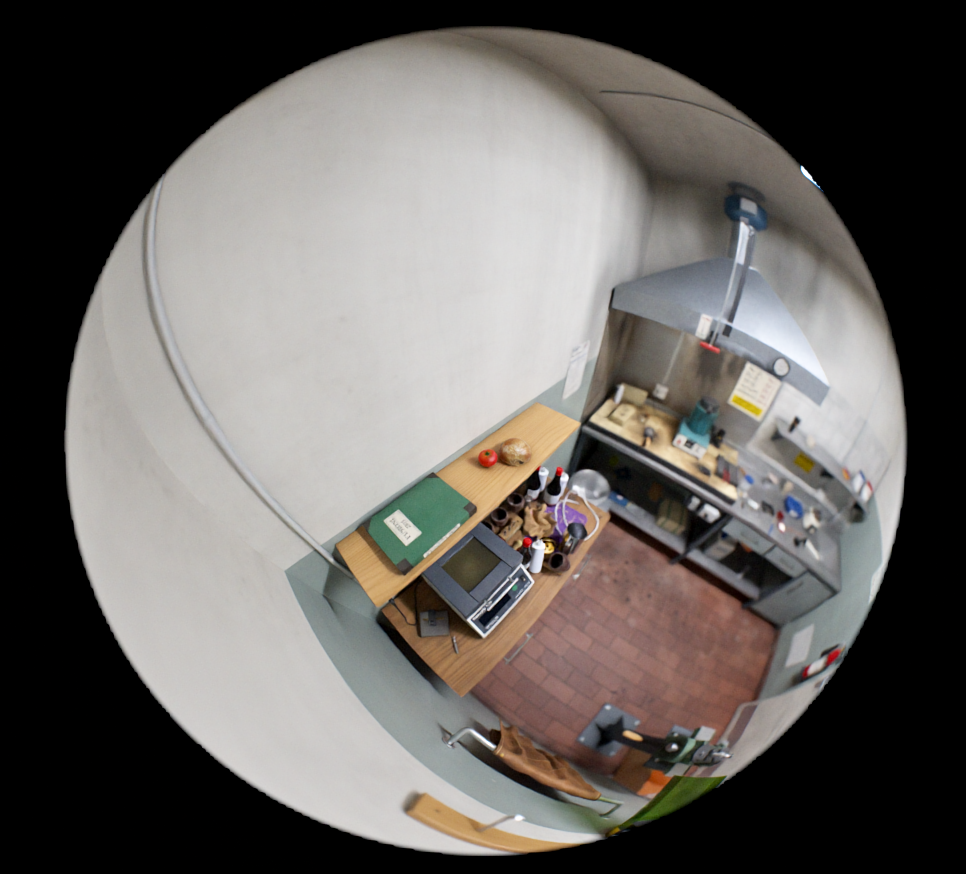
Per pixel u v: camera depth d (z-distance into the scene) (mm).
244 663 147
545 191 506
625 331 1637
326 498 510
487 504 690
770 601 1045
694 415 1418
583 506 1290
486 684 1232
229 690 89
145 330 123
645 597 1601
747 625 1172
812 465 977
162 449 203
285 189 182
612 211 781
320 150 170
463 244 454
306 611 435
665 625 1402
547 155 428
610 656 1308
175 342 176
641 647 1315
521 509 1288
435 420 667
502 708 1103
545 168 454
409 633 835
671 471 1450
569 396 1346
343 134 170
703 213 878
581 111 353
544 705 1102
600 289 1030
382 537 580
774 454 1248
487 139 316
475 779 232
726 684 856
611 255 957
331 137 163
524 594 940
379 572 538
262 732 73
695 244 1055
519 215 503
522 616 895
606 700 1069
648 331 1640
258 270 229
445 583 796
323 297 326
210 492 295
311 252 272
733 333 800
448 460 796
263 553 422
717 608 1388
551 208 558
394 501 661
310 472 453
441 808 89
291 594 429
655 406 1880
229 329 238
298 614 389
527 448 785
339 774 87
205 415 245
